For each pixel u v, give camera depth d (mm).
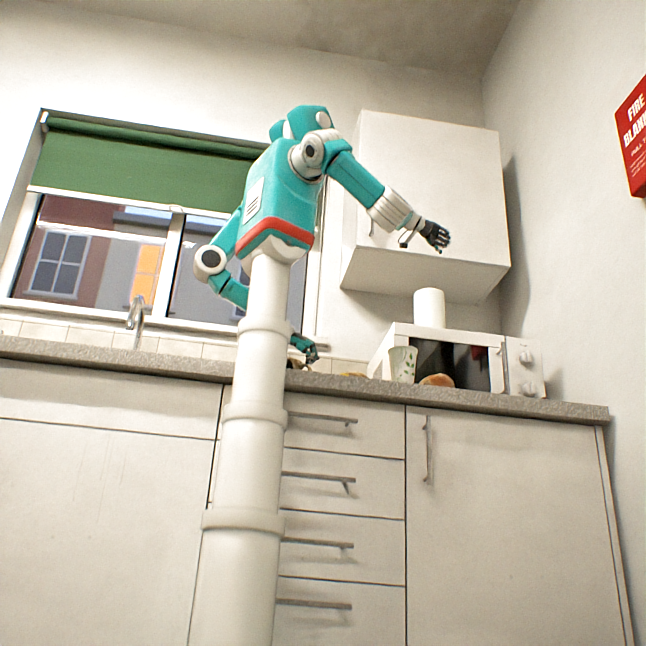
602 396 1701
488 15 2723
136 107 2624
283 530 1191
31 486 1374
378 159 2303
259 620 1091
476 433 1589
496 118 2757
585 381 1793
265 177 1504
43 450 1411
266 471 1209
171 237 2519
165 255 2478
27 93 2569
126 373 1519
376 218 1416
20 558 1310
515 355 1886
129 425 1465
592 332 1789
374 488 1488
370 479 1496
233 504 1170
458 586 1419
